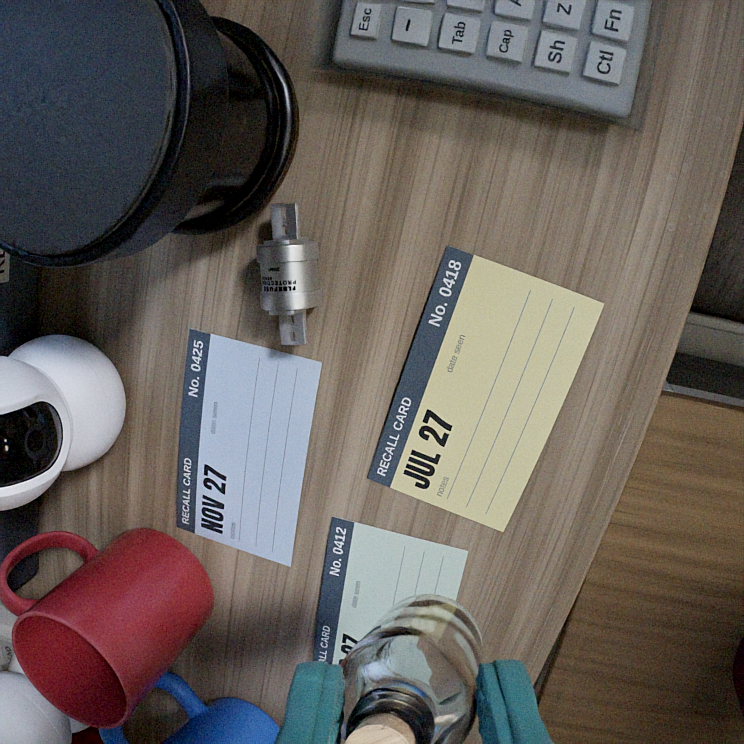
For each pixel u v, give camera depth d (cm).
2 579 30.9
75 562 39.7
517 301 27.6
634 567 44.1
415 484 31.4
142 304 32.5
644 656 46.0
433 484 31.1
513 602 32.1
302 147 28.1
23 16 17.1
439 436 30.2
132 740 44.5
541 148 25.6
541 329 27.7
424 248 28.1
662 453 41.3
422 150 26.9
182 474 34.7
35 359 29.6
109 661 27.5
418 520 32.1
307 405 31.6
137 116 17.1
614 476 28.9
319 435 32.1
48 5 16.8
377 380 30.4
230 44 22.5
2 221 19.4
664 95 23.6
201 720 36.4
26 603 30.5
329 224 28.8
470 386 29.1
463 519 31.4
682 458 41.0
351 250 28.9
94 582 30.8
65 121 17.8
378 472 31.7
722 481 40.7
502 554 31.4
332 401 31.3
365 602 34.1
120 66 16.8
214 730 35.3
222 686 39.5
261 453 33.0
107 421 31.2
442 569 32.4
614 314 26.8
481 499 30.7
